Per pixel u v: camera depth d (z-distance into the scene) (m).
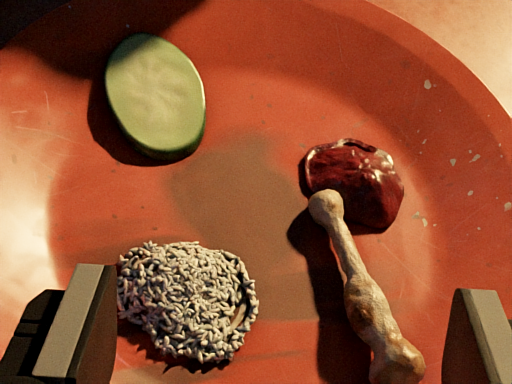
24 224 0.366
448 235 0.398
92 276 0.166
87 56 0.408
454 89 0.423
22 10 0.437
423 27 0.472
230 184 0.397
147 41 0.415
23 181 0.375
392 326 0.356
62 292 0.168
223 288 0.363
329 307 0.373
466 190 0.405
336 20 0.436
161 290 0.355
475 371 0.154
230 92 0.423
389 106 0.427
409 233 0.398
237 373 0.353
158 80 0.408
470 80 0.424
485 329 0.158
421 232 0.399
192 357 0.352
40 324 0.159
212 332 0.355
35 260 0.360
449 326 0.176
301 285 0.377
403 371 0.345
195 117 0.404
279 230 0.389
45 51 0.399
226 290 0.365
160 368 0.349
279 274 0.378
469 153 0.412
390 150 0.420
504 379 0.146
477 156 0.411
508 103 0.454
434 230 0.400
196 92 0.409
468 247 0.392
